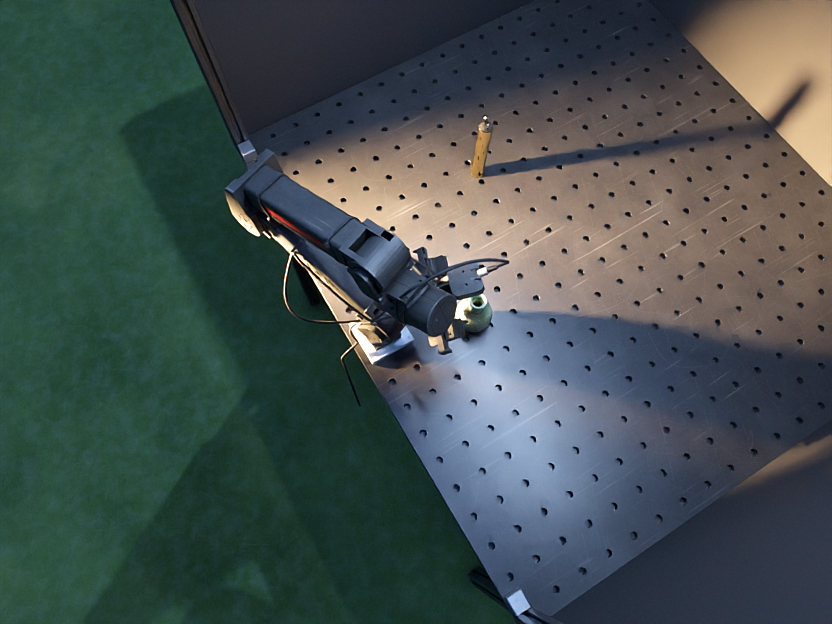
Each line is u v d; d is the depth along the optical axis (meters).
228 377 1.925
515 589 0.934
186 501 1.791
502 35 1.337
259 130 1.246
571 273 1.132
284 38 1.084
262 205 0.839
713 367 1.068
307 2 1.046
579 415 1.038
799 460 0.908
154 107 2.298
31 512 1.779
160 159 2.215
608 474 1.003
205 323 1.989
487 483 0.998
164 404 1.893
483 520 0.977
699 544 0.811
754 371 1.078
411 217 1.174
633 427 1.031
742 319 1.100
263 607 1.690
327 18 1.098
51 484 1.807
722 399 1.048
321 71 1.201
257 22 1.026
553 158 1.223
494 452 1.015
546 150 1.241
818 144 1.178
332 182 1.216
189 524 1.768
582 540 0.967
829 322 1.098
